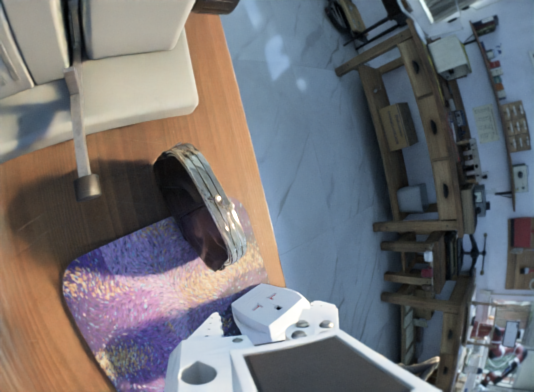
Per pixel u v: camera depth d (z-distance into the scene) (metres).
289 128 1.592
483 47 1.074
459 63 1.113
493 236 1.497
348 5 1.949
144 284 0.200
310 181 1.660
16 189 0.141
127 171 0.201
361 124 2.081
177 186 0.167
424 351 2.300
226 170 0.255
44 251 0.154
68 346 0.156
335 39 2.022
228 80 0.262
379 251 2.109
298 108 1.653
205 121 0.245
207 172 0.154
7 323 0.123
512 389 1.228
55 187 0.163
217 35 0.257
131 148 0.204
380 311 2.107
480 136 1.447
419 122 1.935
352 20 1.938
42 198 0.156
